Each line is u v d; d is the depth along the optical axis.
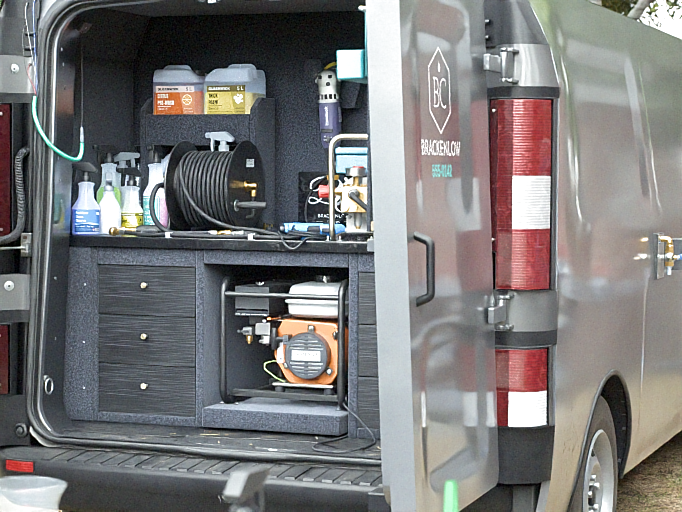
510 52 4.787
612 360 5.598
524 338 4.817
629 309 5.821
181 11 5.958
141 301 5.615
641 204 6.121
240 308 5.574
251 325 5.887
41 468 5.253
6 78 5.423
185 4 5.701
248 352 5.869
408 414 4.015
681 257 6.301
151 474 5.119
